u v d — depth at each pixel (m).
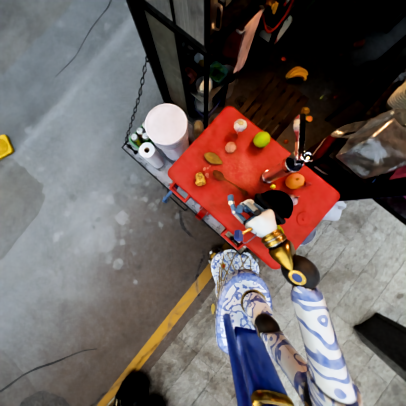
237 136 0.600
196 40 0.598
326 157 0.615
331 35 1.215
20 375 1.442
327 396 0.239
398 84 0.614
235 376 0.475
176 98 1.123
